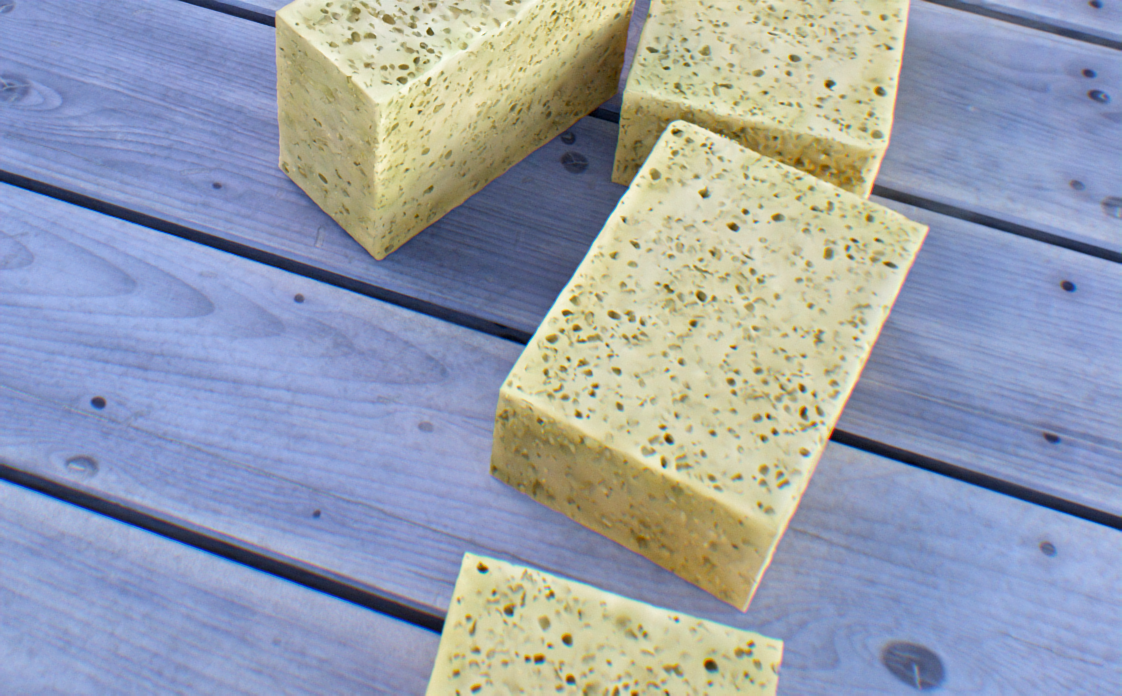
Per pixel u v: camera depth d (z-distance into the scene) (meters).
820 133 0.812
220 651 0.712
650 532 0.727
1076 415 0.795
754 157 0.802
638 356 0.729
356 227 0.837
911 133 0.907
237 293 0.832
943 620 0.728
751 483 0.690
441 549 0.745
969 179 0.887
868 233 0.773
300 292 0.833
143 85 0.920
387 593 0.732
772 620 0.726
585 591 0.657
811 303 0.748
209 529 0.750
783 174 0.795
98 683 0.703
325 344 0.813
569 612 0.652
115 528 0.748
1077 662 0.717
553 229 0.861
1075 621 0.729
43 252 0.846
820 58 0.845
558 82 0.865
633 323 0.739
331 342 0.814
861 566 0.743
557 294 0.835
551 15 0.818
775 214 0.780
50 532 0.746
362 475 0.768
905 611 0.730
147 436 0.779
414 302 0.838
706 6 0.866
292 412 0.789
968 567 0.744
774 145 0.823
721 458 0.697
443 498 0.761
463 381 0.801
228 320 0.821
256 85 0.921
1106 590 0.738
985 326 0.827
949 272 0.848
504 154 0.871
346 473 0.769
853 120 0.818
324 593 0.750
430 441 0.780
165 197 0.870
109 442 0.777
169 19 0.952
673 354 0.730
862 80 0.835
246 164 0.885
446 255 0.849
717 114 0.820
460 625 0.647
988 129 0.910
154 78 0.923
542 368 0.723
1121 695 0.708
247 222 0.860
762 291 0.751
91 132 0.897
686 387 0.721
